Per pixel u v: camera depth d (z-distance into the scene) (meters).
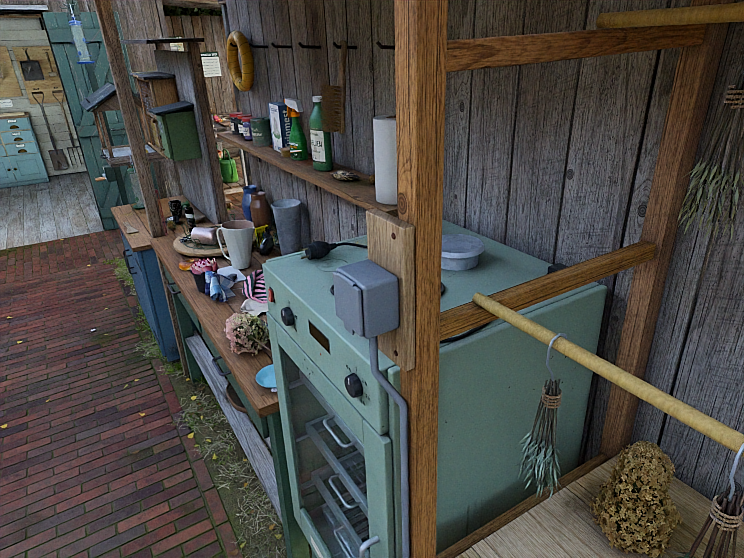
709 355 0.917
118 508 2.227
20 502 2.287
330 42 1.769
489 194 1.284
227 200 5.955
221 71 8.532
